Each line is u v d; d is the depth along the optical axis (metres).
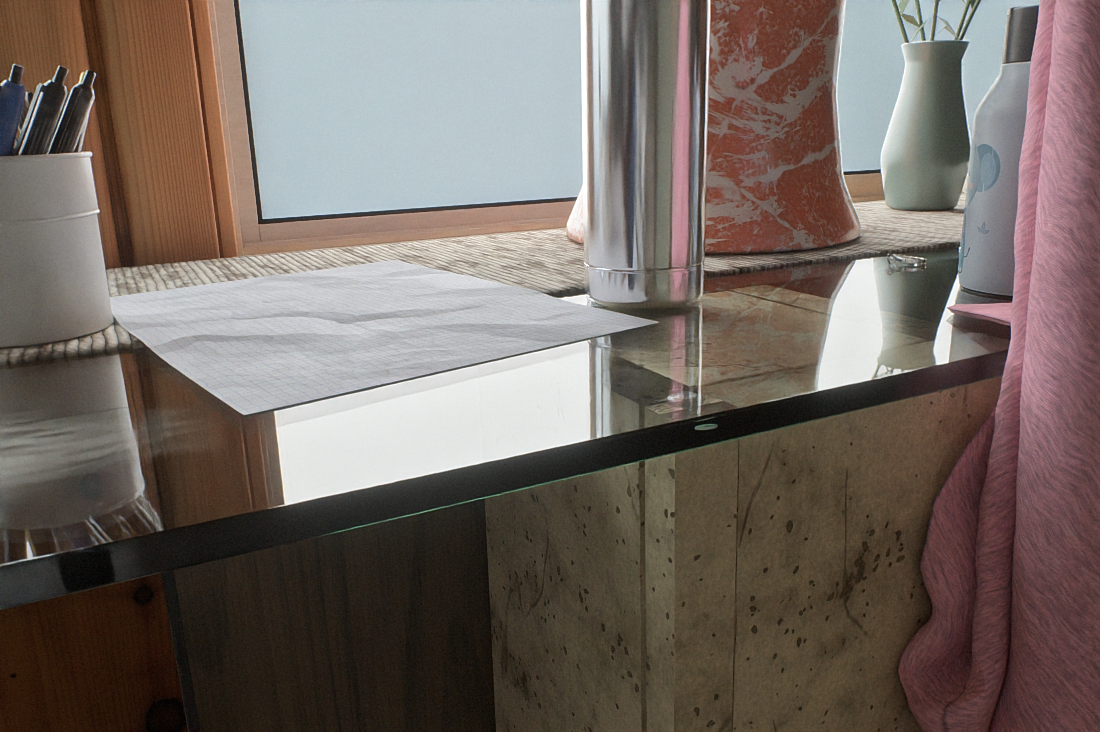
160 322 0.460
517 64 0.961
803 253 0.641
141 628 0.771
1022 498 0.355
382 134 0.910
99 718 0.773
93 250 0.438
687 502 0.327
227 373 0.368
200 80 0.691
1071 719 0.353
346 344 0.412
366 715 0.501
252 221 0.865
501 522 0.484
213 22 0.768
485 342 0.409
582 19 0.455
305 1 0.844
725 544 0.341
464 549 0.505
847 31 1.122
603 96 0.448
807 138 0.649
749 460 0.337
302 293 0.531
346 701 0.492
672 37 0.432
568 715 0.442
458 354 0.389
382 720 0.507
